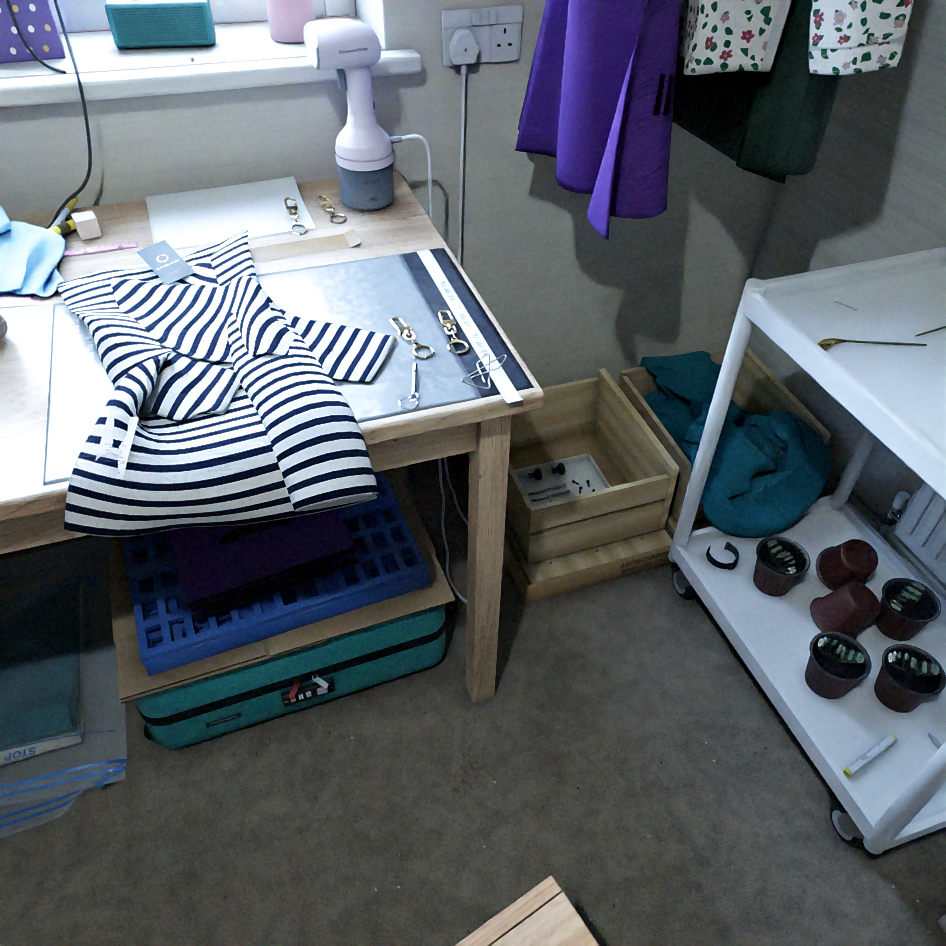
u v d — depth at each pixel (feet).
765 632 4.902
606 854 4.330
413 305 3.726
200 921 4.061
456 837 4.378
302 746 4.742
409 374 3.336
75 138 4.275
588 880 4.233
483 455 3.532
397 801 4.515
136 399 2.924
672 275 6.270
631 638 5.342
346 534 4.517
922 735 4.431
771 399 6.175
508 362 3.414
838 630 4.759
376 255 4.064
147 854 4.290
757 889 4.222
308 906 4.117
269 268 3.946
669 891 4.204
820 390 6.065
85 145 4.312
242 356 3.272
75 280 3.756
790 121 3.820
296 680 4.595
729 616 4.894
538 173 5.302
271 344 3.258
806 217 5.819
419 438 3.392
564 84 3.999
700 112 4.616
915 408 3.448
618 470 6.255
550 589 5.504
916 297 4.112
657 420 5.894
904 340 3.825
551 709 4.949
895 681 4.385
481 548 3.966
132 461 2.831
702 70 3.785
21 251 3.865
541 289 5.935
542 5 4.616
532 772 4.653
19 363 3.336
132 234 4.164
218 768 4.637
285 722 4.852
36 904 4.110
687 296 6.469
